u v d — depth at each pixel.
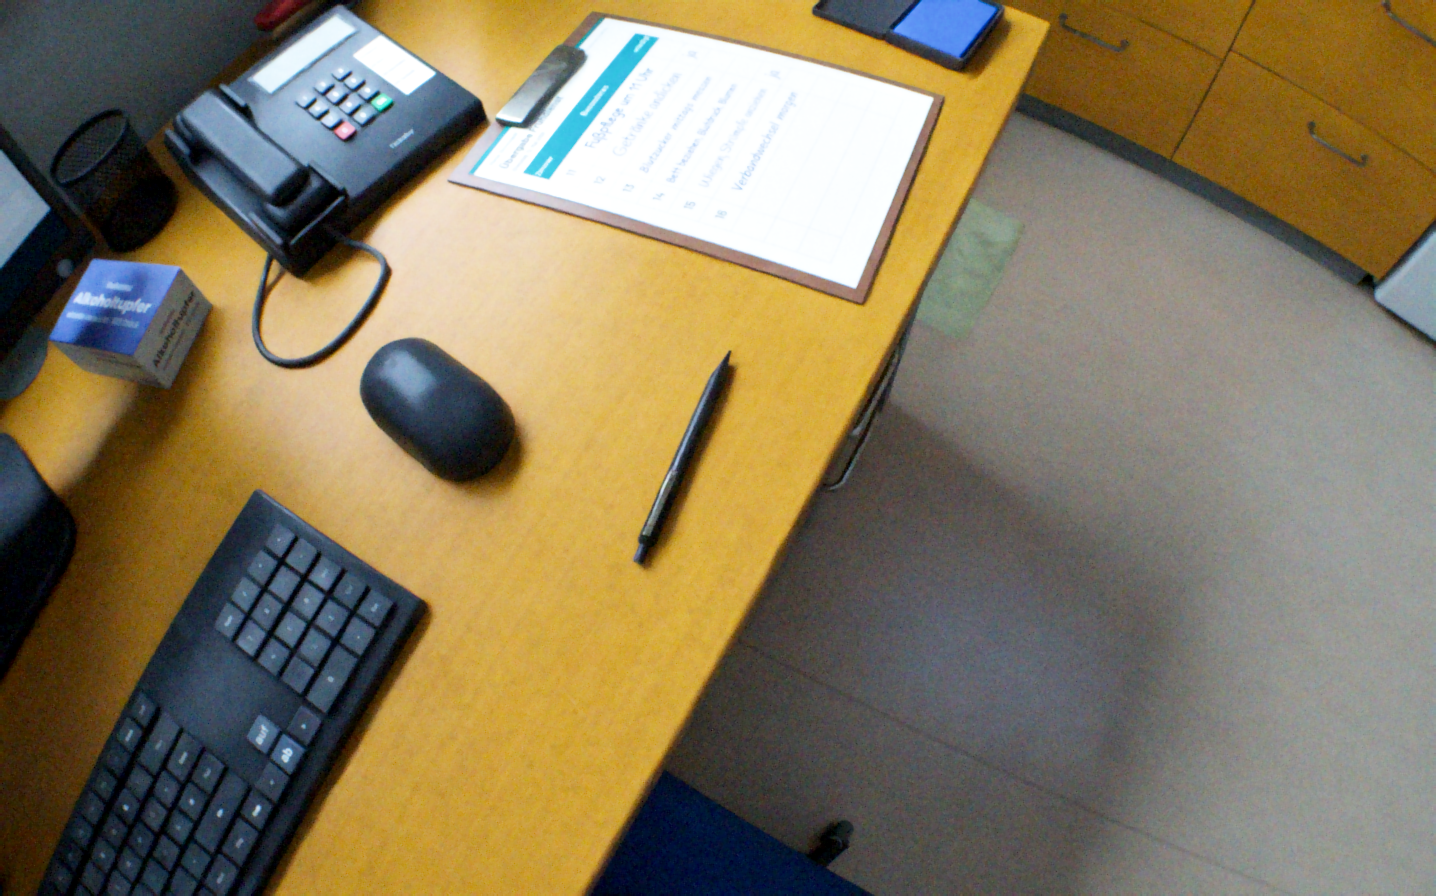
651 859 0.608
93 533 0.441
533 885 0.363
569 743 0.394
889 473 1.260
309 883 0.357
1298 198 1.311
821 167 0.551
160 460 0.464
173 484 0.456
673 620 0.422
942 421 1.297
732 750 1.086
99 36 0.510
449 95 0.566
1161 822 1.016
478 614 0.423
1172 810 1.022
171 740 0.366
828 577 1.191
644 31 0.624
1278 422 1.294
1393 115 1.032
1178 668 1.115
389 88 0.560
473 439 0.436
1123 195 1.520
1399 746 1.027
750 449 0.463
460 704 0.402
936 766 1.070
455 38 0.637
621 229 0.533
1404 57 0.932
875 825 1.037
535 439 0.467
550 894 0.361
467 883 0.362
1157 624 1.146
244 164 0.484
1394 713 1.053
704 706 1.112
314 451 0.465
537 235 0.532
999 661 1.131
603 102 0.584
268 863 0.351
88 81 0.525
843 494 1.246
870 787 1.060
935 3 0.629
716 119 0.573
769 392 0.478
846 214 0.532
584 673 0.410
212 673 0.388
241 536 0.420
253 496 0.430
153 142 0.606
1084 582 1.179
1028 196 1.510
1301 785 1.019
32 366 0.499
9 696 0.390
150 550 0.437
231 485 0.456
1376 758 1.023
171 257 0.540
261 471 0.460
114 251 0.548
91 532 0.442
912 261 0.520
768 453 0.462
